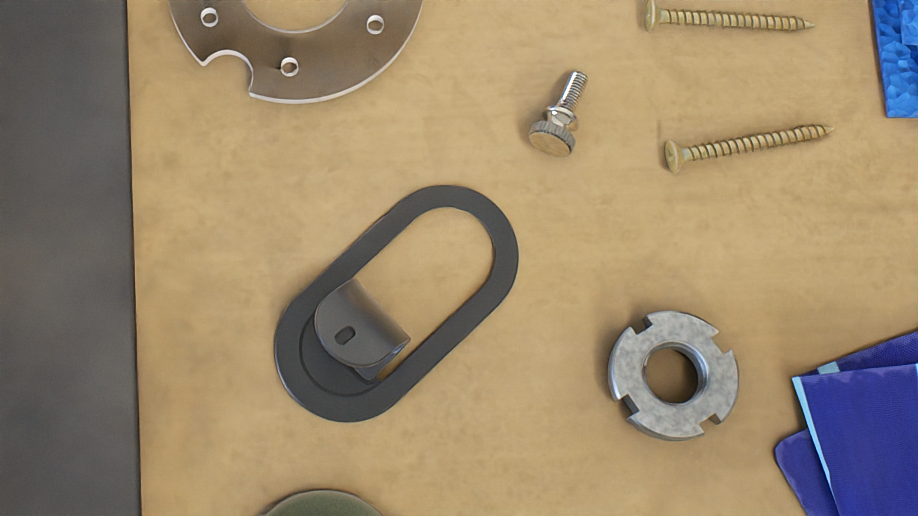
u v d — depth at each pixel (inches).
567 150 14.97
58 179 15.19
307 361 14.66
